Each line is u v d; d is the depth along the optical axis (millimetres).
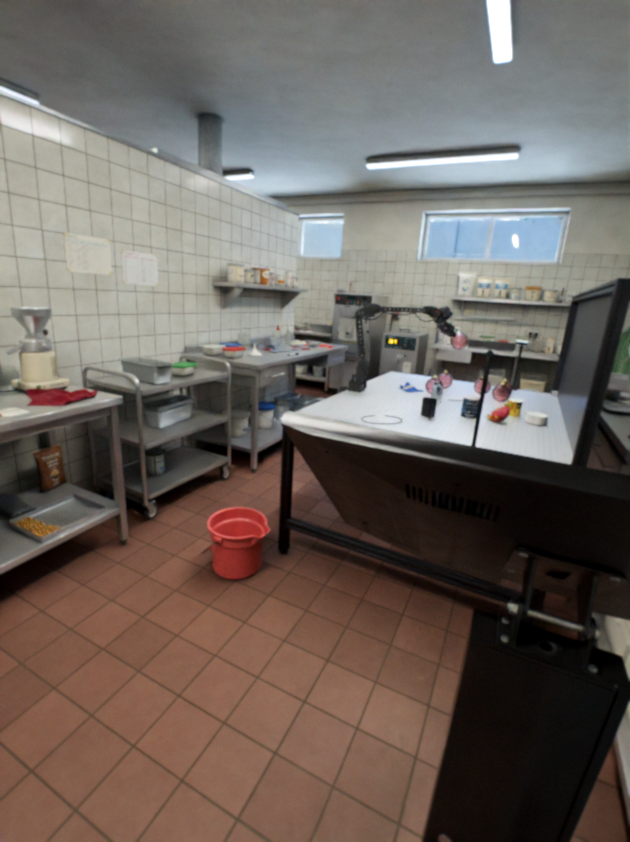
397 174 4965
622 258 4751
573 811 526
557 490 396
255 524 2195
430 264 5720
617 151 3758
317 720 1371
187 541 2323
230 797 1137
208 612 1815
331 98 3154
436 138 3796
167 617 1771
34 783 1132
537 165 4306
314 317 6696
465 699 557
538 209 5043
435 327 5889
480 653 531
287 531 2222
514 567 578
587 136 3494
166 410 2644
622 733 1170
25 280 2117
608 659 506
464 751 578
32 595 1839
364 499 626
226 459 3032
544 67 2538
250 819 1090
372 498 600
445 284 5696
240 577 2029
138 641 1638
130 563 2105
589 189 4711
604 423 1923
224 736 1301
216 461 3001
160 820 1073
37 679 1444
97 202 2390
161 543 2289
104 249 2485
